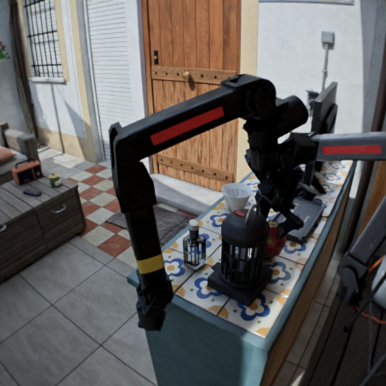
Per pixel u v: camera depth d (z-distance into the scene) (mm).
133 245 530
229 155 2476
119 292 1779
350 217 1830
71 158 3668
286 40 1761
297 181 689
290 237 908
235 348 674
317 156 611
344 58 1609
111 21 2606
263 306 699
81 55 2883
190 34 2199
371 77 1565
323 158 603
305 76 1794
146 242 530
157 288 589
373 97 1606
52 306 1659
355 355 1325
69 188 2100
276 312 681
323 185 1226
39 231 1954
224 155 2504
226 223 671
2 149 2593
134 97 2710
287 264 826
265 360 630
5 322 1523
